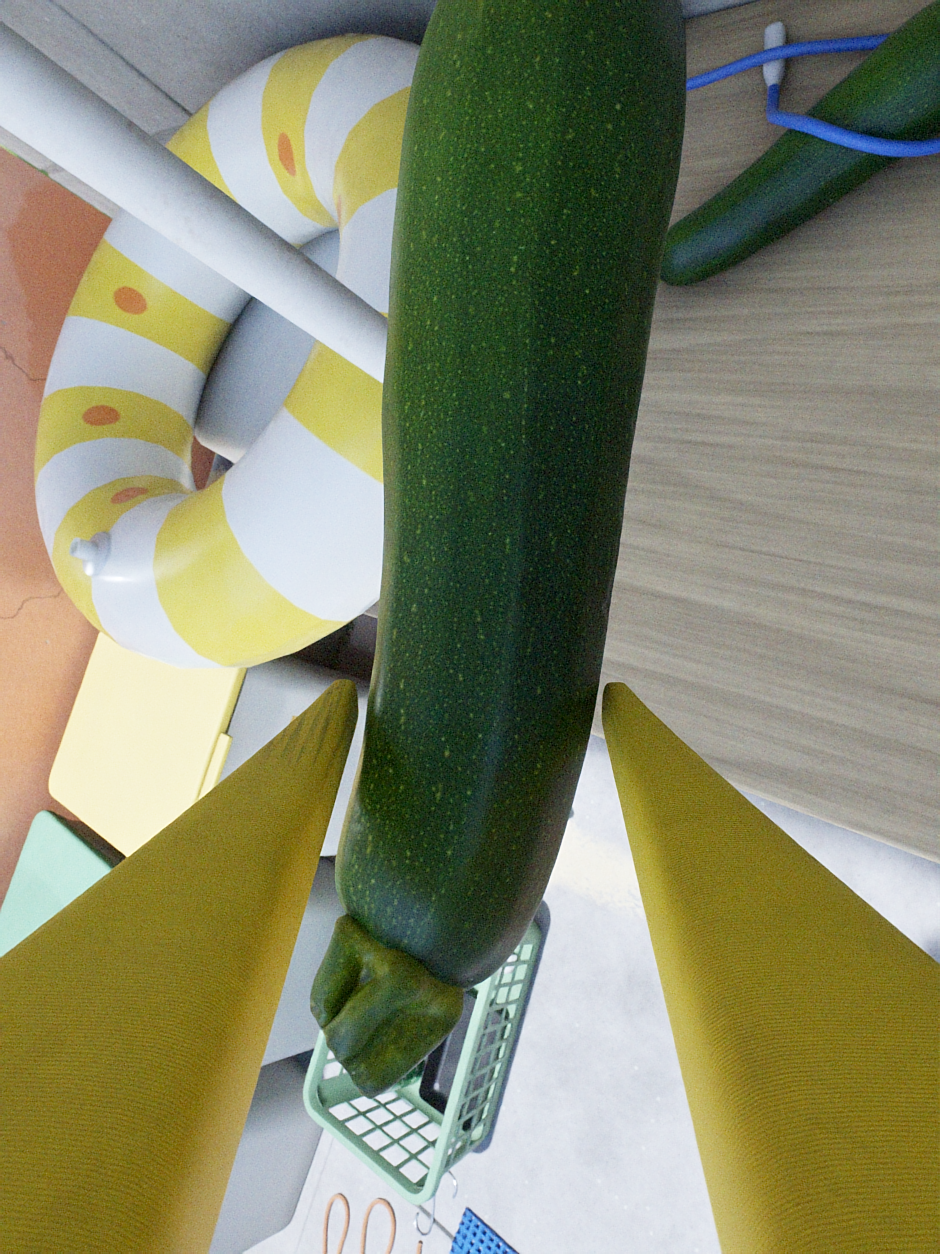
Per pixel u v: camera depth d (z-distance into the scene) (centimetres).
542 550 12.1
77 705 125.6
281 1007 127.1
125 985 7.2
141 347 70.3
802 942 7.7
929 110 37.5
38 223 111.3
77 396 68.4
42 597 122.4
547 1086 120.9
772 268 44.2
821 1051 6.5
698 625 41.8
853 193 42.4
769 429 42.1
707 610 41.7
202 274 70.3
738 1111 6.4
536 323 12.4
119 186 29.2
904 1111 6.0
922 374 38.2
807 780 37.0
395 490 13.1
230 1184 127.2
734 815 9.7
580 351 12.6
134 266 69.4
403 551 12.7
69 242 114.7
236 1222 130.6
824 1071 6.4
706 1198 105.0
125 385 69.4
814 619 38.5
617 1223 110.6
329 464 47.0
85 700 124.5
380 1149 118.7
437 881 11.2
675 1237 106.0
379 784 11.9
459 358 12.5
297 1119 136.8
